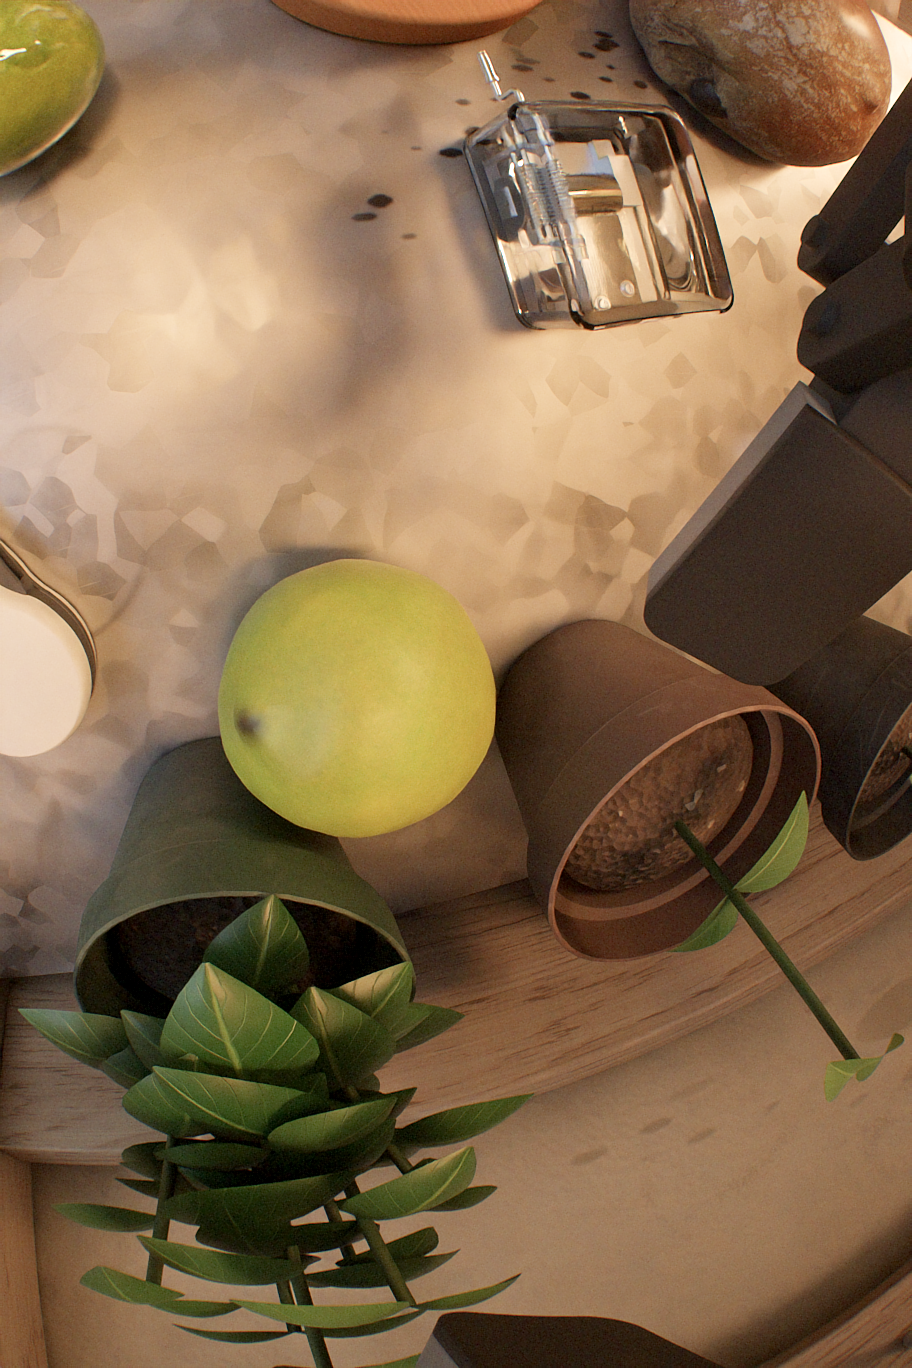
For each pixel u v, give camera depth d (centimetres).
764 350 18.3
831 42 7.2
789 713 15.0
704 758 17.1
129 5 7.6
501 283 15.6
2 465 14.3
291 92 11.0
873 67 7.6
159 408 15.0
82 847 20.8
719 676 15.8
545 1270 15.8
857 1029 21.8
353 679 13.5
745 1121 19.7
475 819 24.8
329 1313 6.4
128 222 12.0
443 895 26.5
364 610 14.0
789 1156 17.6
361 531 18.3
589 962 24.8
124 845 16.2
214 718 19.9
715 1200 17.0
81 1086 20.1
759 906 25.6
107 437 15.0
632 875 18.9
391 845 24.3
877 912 23.7
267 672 14.0
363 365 16.0
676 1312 12.9
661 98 12.7
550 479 19.0
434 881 25.9
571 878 20.1
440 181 13.6
